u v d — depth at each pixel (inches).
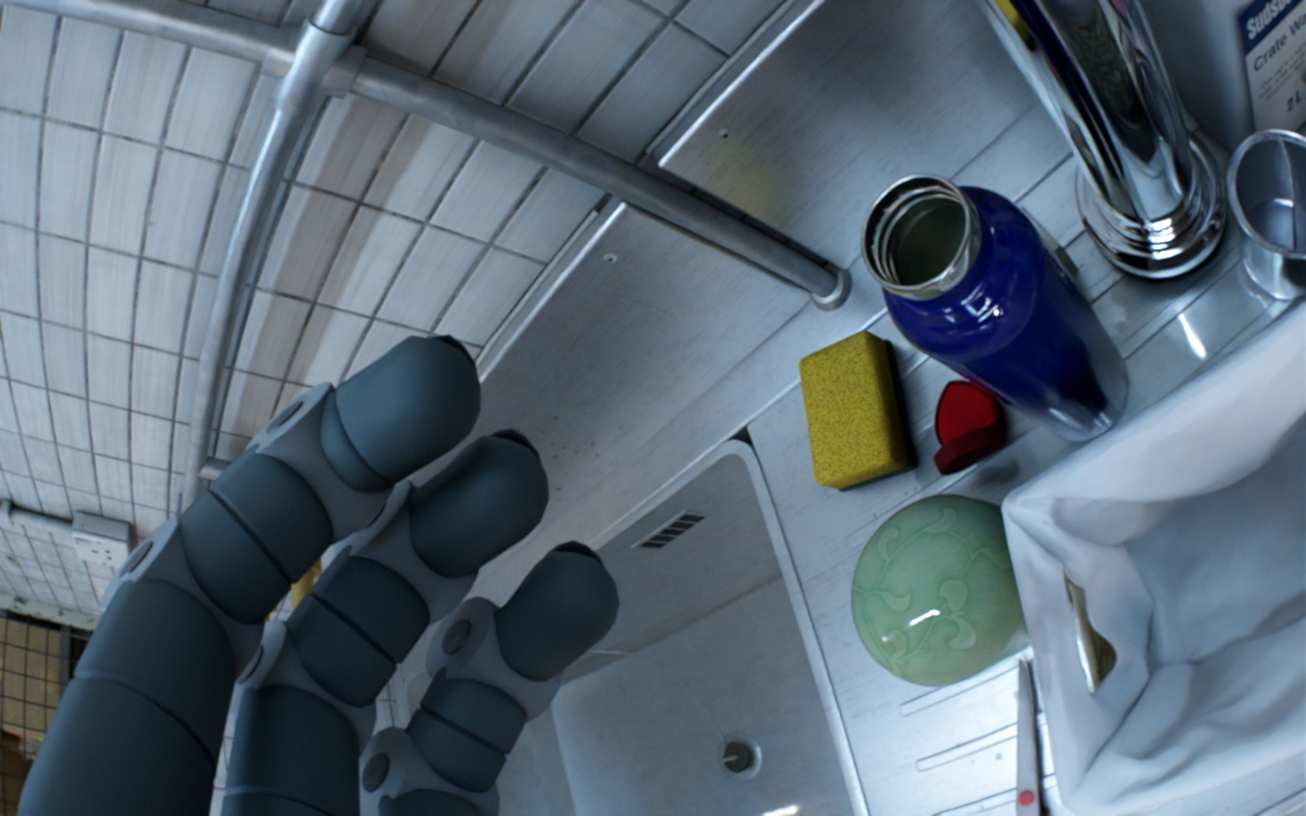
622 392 23.35
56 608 30.05
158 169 12.02
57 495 20.81
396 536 5.21
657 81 14.50
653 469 25.94
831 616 18.58
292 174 13.81
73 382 16.28
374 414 4.40
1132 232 11.73
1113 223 12.22
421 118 13.77
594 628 5.69
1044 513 9.32
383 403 4.40
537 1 12.02
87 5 6.92
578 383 22.36
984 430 14.11
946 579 11.90
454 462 5.45
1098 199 11.88
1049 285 8.30
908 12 12.76
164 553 3.43
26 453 17.97
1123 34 6.52
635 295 19.46
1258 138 8.07
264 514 4.00
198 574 3.60
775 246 18.54
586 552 6.26
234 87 11.25
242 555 3.83
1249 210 10.10
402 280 17.83
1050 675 8.42
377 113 13.27
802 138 15.76
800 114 15.10
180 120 11.27
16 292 12.47
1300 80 7.32
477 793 5.12
